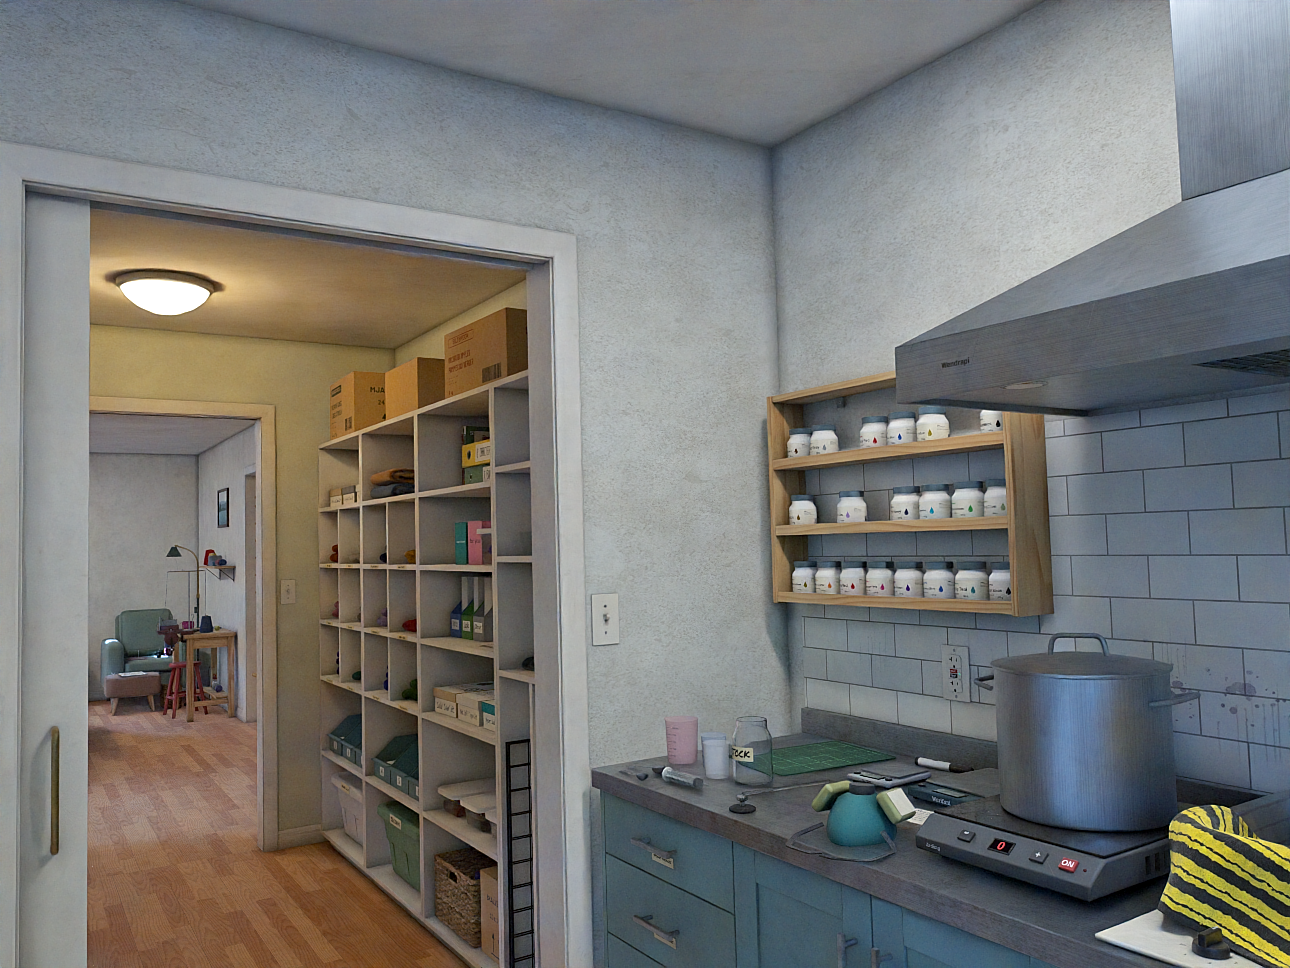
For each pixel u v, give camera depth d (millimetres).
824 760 2142
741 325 2529
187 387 4589
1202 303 1179
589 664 2230
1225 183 1353
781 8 1929
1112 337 1275
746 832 1696
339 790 4614
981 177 2053
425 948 3471
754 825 1682
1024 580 1853
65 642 1724
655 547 2345
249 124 1905
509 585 3074
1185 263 1231
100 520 9789
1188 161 1395
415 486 3665
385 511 4262
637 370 2349
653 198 2406
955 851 1436
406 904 3711
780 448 2447
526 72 2161
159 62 1825
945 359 1501
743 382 2521
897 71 2204
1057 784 1409
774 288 2596
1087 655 1497
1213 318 1168
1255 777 1589
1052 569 1900
